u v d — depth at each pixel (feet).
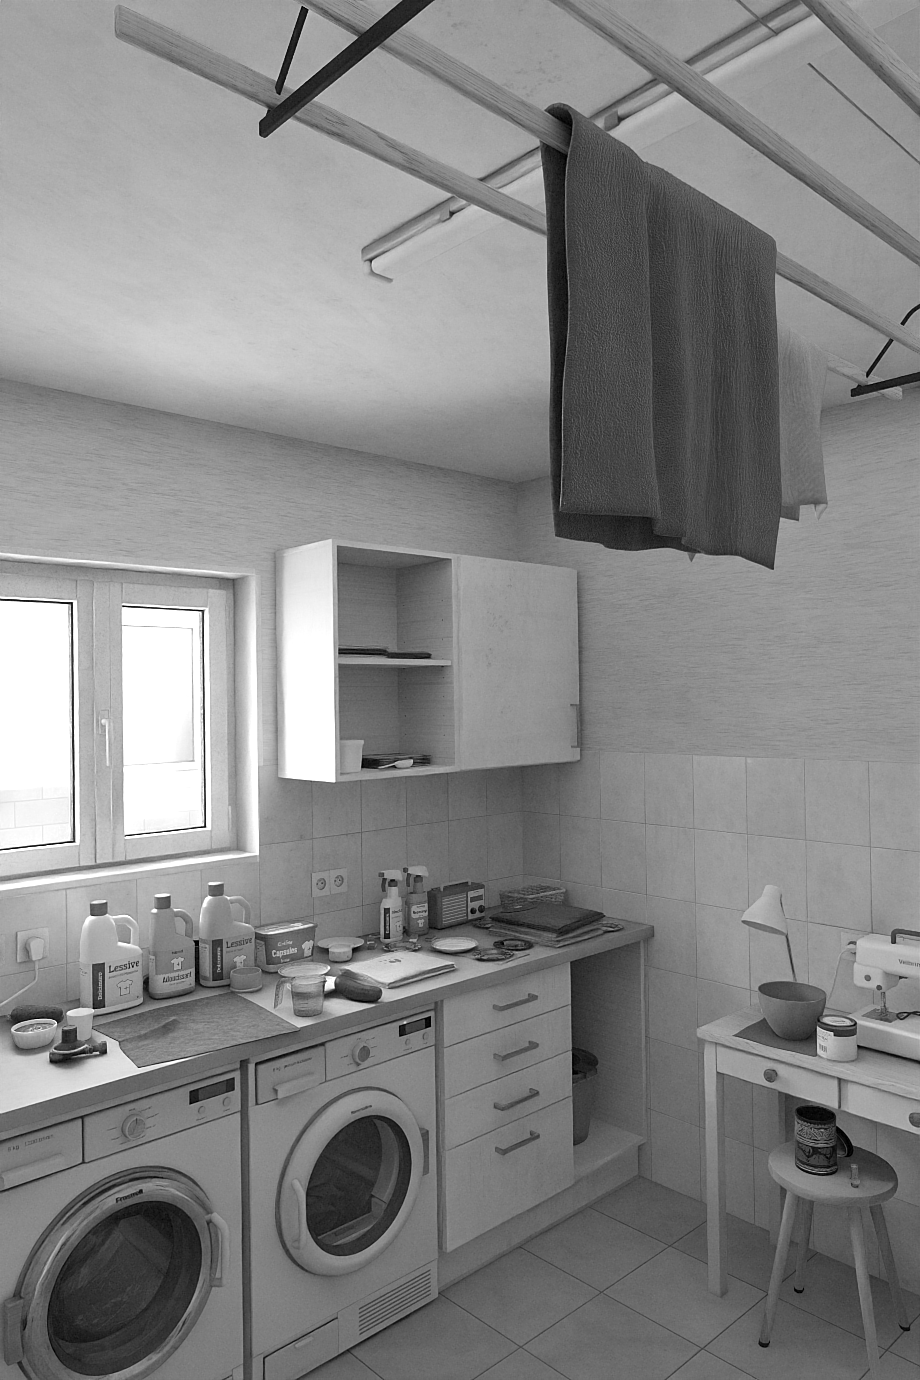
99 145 4.878
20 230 5.738
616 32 2.773
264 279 6.455
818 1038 8.302
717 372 3.931
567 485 3.210
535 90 4.490
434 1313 8.782
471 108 4.619
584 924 10.499
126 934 8.958
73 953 8.625
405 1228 8.684
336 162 5.065
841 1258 9.469
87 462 8.814
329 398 9.020
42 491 8.535
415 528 11.476
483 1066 9.284
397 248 5.795
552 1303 8.900
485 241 5.966
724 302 3.949
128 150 4.926
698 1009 10.655
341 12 2.677
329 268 6.306
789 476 5.203
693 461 3.704
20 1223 6.448
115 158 4.996
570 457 3.219
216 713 10.049
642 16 4.011
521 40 4.147
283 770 10.018
